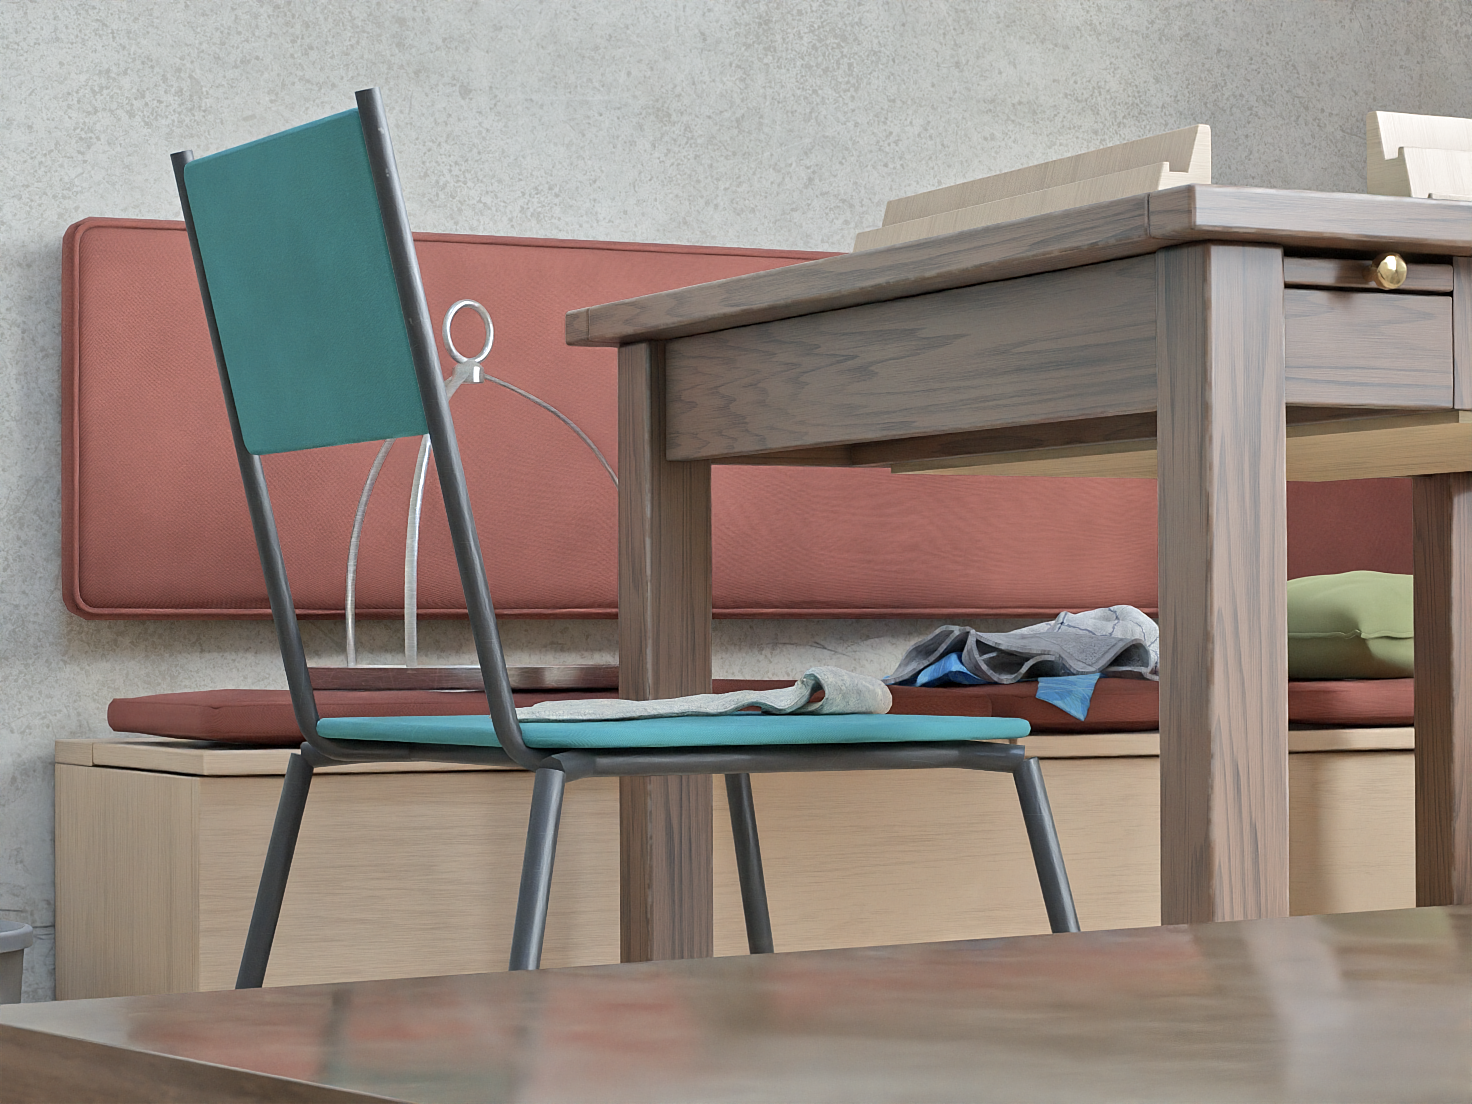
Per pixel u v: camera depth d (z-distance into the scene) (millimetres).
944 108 3474
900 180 3450
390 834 2775
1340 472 2805
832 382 2480
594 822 2851
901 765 2247
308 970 2743
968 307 2316
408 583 2824
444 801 2795
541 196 3284
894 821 2971
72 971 3005
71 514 3026
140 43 3118
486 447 3185
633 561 2732
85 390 3032
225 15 3153
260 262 2272
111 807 2907
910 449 2730
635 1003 558
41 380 3073
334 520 3116
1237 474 2053
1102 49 3555
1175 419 2075
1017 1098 439
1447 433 2275
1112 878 3064
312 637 3177
